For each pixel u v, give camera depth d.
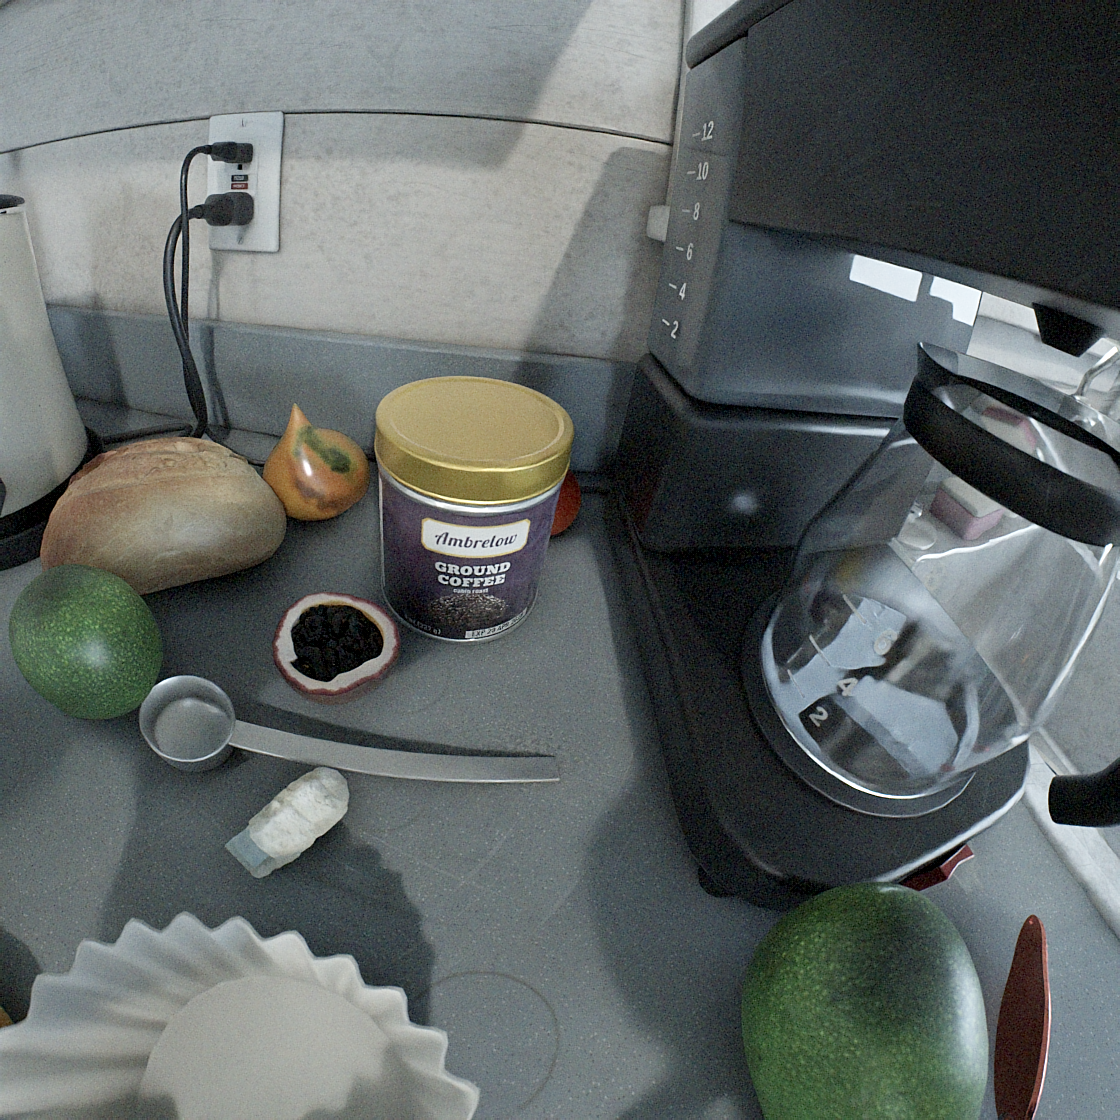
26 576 0.176
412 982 0.058
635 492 0.250
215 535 0.195
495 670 0.197
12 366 0.188
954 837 0.053
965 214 0.059
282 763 0.134
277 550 0.257
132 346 0.360
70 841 0.066
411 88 0.304
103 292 0.367
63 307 0.361
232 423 0.381
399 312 0.363
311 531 0.279
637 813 0.125
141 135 0.317
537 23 0.284
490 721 0.169
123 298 0.368
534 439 0.199
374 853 0.105
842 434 0.199
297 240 0.347
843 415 0.203
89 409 0.369
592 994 0.053
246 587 0.224
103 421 0.355
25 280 0.200
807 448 0.201
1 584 0.162
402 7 0.283
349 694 0.151
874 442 0.199
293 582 0.235
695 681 0.152
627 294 0.351
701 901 0.082
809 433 0.199
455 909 0.087
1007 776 0.062
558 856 0.109
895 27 0.068
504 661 0.203
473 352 0.350
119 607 0.118
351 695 0.153
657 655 0.177
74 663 0.094
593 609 0.239
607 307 0.355
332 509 0.282
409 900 0.088
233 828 0.101
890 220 0.082
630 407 0.281
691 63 0.208
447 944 0.073
